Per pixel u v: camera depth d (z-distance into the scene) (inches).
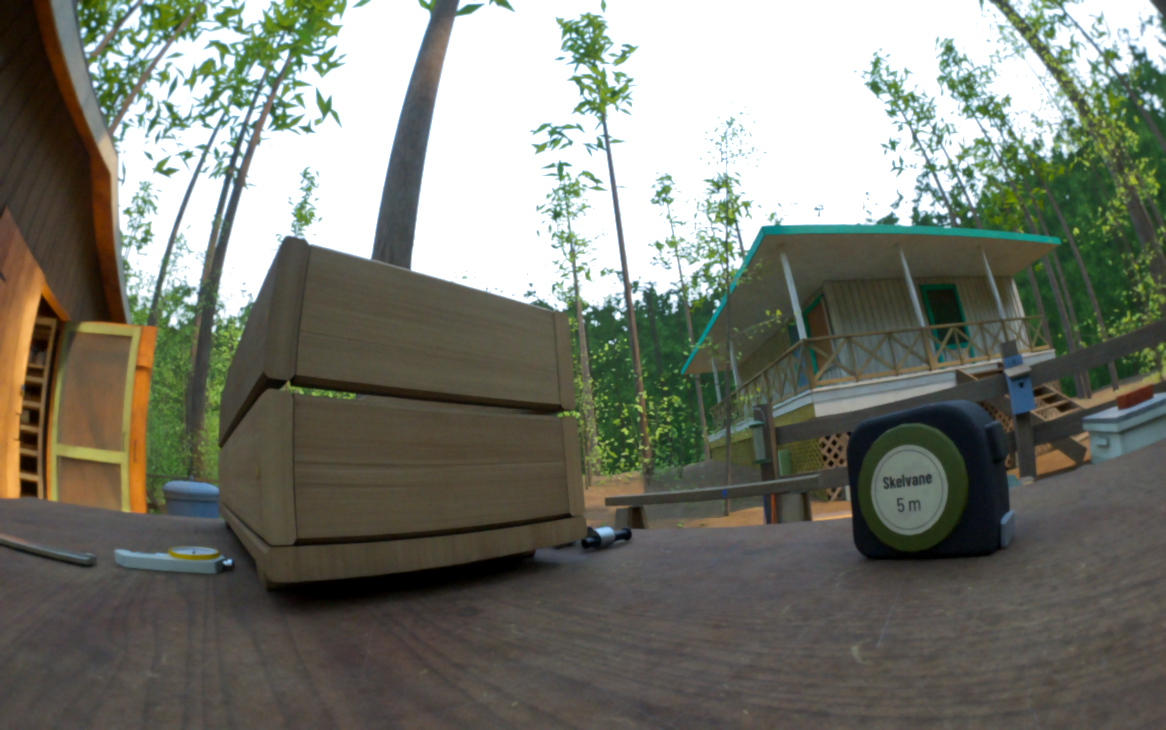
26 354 43.61
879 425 6.77
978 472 4.90
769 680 3.43
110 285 100.49
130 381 85.50
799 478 50.23
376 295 8.67
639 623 5.93
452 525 8.82
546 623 6.29
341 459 7.36
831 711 2.53
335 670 3.95
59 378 66.74
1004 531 4.48
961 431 5.26
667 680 3.89
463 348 10.16
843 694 2.73
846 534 9.26
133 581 5.00
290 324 7.09
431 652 4.95
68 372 69.91
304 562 6.26
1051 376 57.08
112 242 87.55
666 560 10.40
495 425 10.37
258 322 8.01
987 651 2.28
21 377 41.32
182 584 5.93
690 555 10.60
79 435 69.83
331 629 5.41
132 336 88.05
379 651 4.80
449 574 10.28
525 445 10.92
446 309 10.02
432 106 130.07
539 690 3.90
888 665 2.92
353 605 6.91
